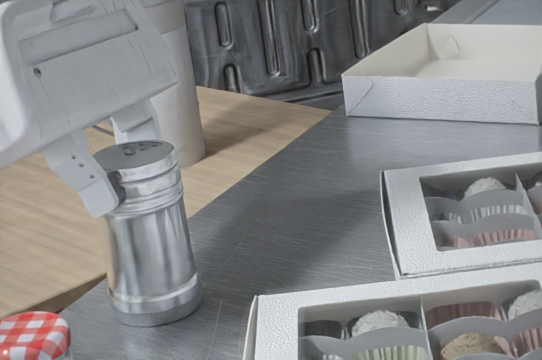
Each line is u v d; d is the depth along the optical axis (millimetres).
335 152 993
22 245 1213
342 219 863
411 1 2059
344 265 793
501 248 693
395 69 1146
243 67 2029
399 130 1023
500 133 983
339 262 798
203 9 1988
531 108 987
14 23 663
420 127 1023
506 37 1155
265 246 838
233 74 2039
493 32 1160
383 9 2053
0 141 652
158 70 799
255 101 1560
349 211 875
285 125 1454
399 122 1042
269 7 2016
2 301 1095
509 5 1352
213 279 799
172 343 723
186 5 1980
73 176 704
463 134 993
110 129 1533
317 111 1488
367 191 906
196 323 744
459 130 1003
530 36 1143
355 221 857
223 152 1394
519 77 1112
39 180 1389
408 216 754
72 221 1257
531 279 653
